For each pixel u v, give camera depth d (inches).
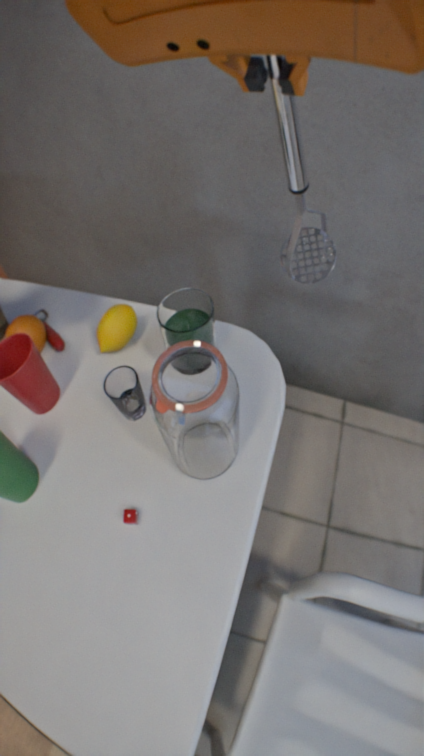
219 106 21.84
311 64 17.43
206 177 27.66
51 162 29.15
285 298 37.33
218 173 27.03
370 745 15.59
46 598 11.50
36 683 9.50
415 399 44.09
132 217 33.65
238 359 18.36
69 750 8.16
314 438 46.84
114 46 4.94
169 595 12.05
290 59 4.96
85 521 13.45
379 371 42.07
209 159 26.07
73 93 22.19
